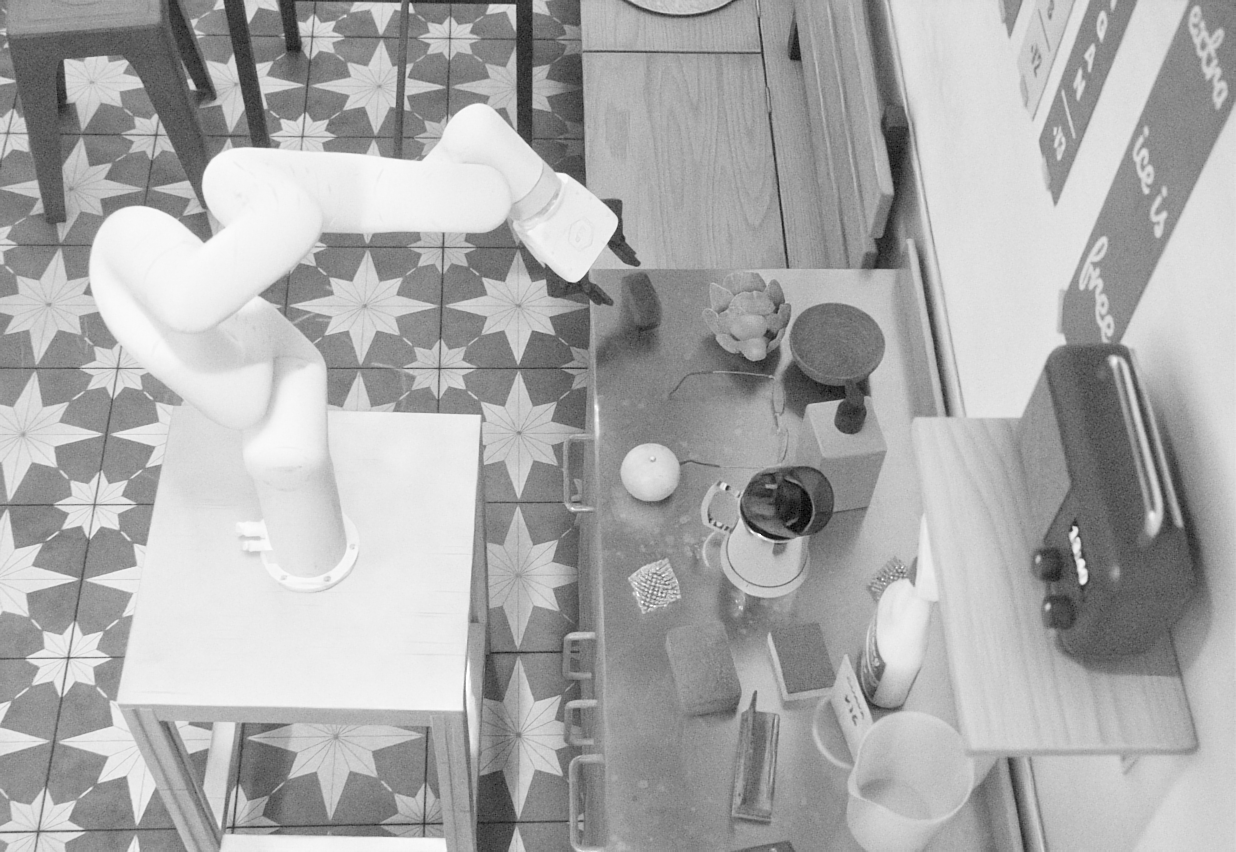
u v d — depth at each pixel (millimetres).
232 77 3524
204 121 3449
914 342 2087
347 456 2198
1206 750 1260
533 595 2857
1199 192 1269
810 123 2650
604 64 2956
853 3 2334
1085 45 1521
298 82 3525
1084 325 1522
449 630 2061
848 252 2342
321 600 2076
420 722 2035
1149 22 1370
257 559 2105
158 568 2092
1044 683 1294
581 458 3020
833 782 1773
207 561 2100
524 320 3193
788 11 3055
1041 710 1281
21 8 2971
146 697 1993
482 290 3230
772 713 1790
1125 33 1424
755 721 1784
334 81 3532
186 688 2002
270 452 1841
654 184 2800
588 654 2342
